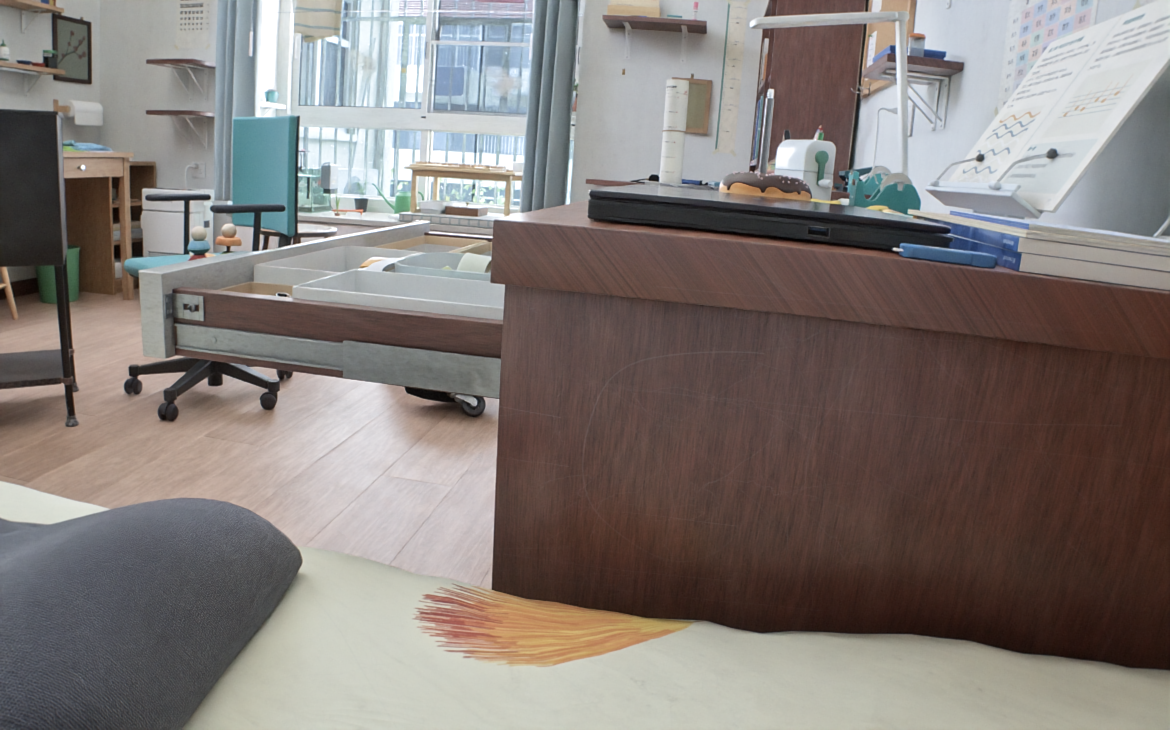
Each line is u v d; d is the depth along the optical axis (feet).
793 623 1.591
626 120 11.455
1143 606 1.456
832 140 8.229
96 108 12.302
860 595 1.553
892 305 1.351
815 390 1.473
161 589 1.021
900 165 4.436
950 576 1.512
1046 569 1.474
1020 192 2.321
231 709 1.003
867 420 1.469
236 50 11.626
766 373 1.481
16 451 5.760
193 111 11.731
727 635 1.369
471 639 1.236
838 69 8.044
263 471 5.966
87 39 12.229
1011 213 2.325
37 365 6.581
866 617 1.562
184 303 1.792
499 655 1.196
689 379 1.508
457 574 4.753
